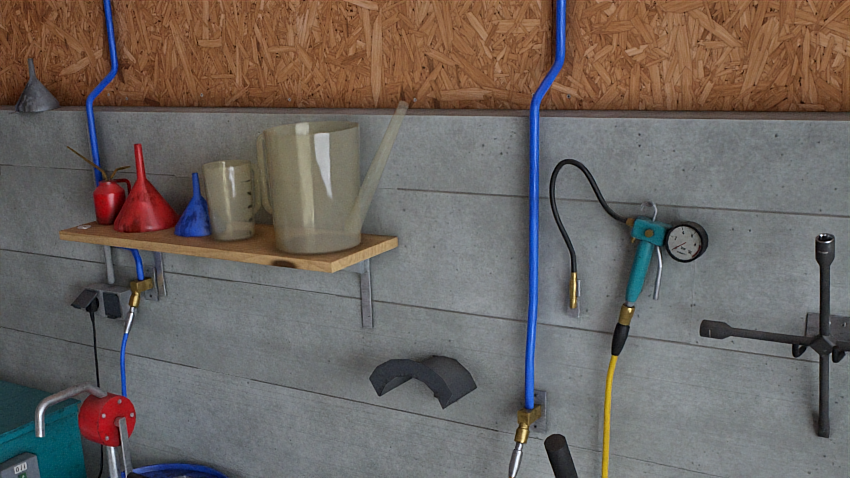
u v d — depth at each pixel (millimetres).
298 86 2503
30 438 2977
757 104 1898
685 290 1985
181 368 2923
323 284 2519
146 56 2772
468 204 2211
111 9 2796
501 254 2200
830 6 1780
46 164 3003
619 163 1985
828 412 1872
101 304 2960
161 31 2713
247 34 2548
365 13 2331
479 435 2377
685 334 2011
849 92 1803
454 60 2235
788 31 1831
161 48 2731
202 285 2772
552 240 2119
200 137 2611
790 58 1842
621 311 2032
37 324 3271
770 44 1854
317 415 2663
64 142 2926
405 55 2303
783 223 1839
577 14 2045
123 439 2612
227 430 2887
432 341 2376
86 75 2933
